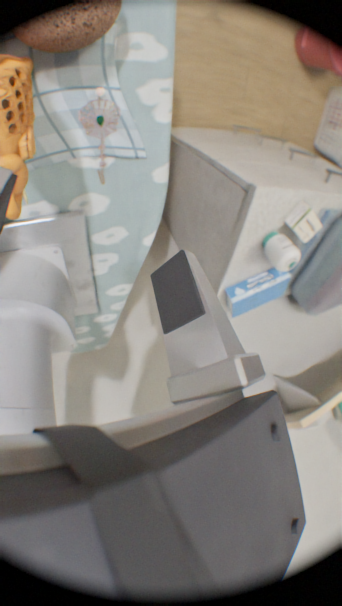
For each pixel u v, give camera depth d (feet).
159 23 0.241
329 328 2.154
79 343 1.471
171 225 2.919
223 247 1.632
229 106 2.429
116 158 0.562
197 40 1.477
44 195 0.581
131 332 2.111
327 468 1.197
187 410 0.167
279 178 1.248
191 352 0.255
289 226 1.225
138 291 2.432
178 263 0.292
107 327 1.389
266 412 0.173
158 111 0.467
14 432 0.385
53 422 0.507
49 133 0.428
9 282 0.575
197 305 0.254
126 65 0.332
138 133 0.507
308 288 1.870
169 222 2.982
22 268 0.631
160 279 0.313
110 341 2.041
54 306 0.665
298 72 1.834
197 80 2.022
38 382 0.526
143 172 0.628
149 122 0.490
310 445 1.372
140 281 2.525
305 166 1.686
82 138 0.475
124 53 0.302
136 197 0.701
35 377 0.525
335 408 1.558
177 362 0.268
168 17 0.227
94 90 0.369
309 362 1.899
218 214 1.570
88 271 0.880
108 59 0.306
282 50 1.525
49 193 0.582
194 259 0.299
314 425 1.137
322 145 3.155
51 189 0.574
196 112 2.468
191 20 1.202
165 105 0.454
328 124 2.518
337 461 1.217
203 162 1.543
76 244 0.747
